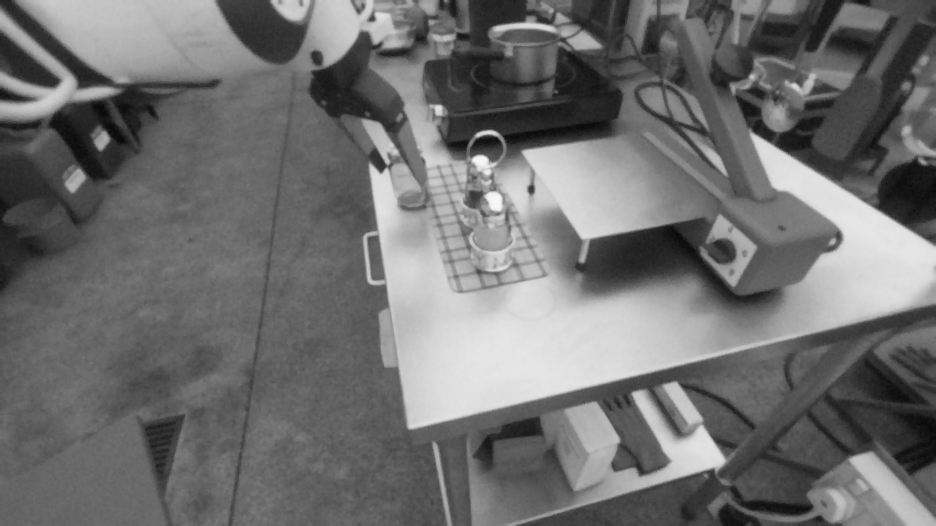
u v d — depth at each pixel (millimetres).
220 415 1390
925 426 1297
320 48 382
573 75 845
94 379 1504
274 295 1774
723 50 478
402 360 449
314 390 1447
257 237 2058
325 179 2423
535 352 452
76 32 274
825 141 602
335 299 1749
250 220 2160
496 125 771
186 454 1301
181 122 3032
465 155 758
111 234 2109
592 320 480
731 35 4100
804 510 921
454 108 748
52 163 2023
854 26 2352
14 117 186
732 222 469
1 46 2286
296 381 1474
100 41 276
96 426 1375
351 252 1958
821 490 675
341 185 2372
